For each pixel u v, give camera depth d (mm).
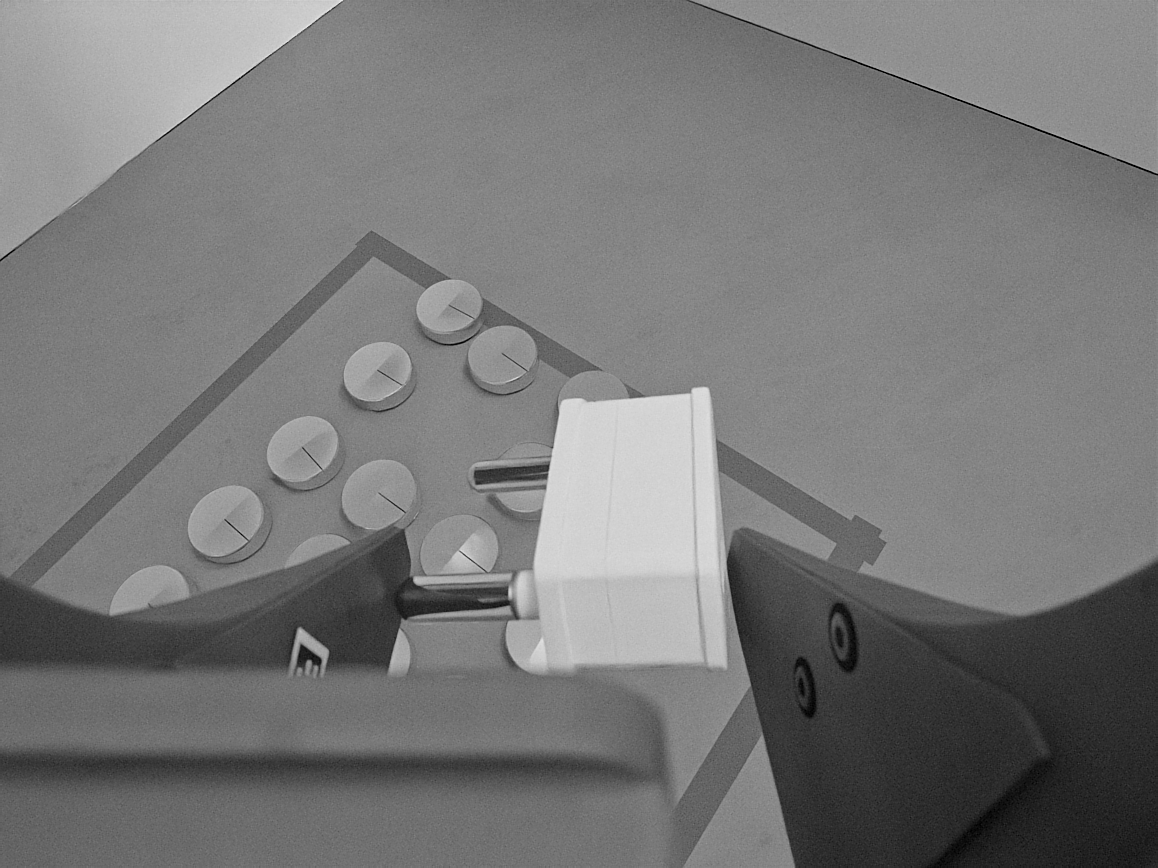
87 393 565
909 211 597
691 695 435
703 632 120
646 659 124
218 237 633
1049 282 556
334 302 591
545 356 553
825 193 612
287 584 96
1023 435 499
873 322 549
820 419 515
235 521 489
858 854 90
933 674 71
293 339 577
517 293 583
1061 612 55
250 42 724
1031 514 473
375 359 542
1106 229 576
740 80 683
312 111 702
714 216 608
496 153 659
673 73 694
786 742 116
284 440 515
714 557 117
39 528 514
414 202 637
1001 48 601
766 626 125
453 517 480
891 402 517
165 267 621
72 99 621
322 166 666
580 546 125
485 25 747
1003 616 79
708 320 560
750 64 693
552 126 670
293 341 576
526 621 446
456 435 527
